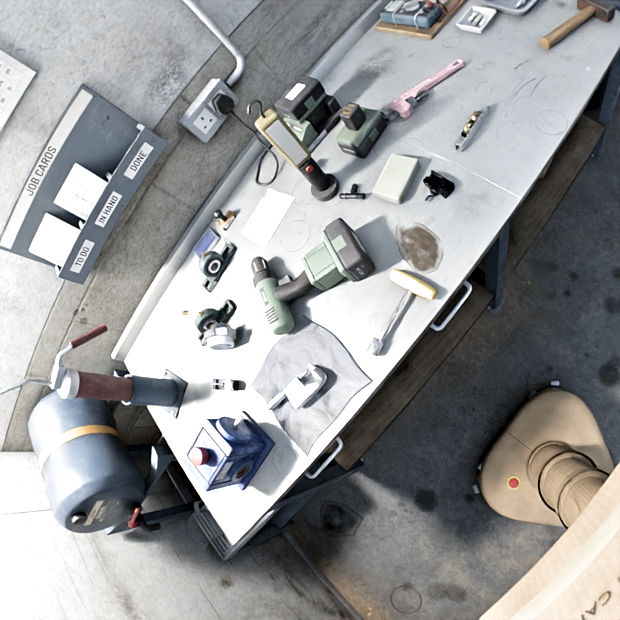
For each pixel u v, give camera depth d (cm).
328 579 149.3
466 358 141.4
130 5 49.0
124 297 96.2
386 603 134.3
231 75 73.7
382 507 145.7
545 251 131.7
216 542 123.2
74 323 88.6
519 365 130.2
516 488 100.5
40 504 88.2
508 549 116.8
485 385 135.5
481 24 66.5
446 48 72.1
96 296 89.1
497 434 129.4
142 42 56.2
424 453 142.2
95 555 88.6
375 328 68.8
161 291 102.0
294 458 71.9
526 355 129.5
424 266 66.2
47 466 77.7
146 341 103.2
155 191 82.9
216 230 96.7
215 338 79.2
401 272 65.9
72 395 65.1
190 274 98.5
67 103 54.6
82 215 70.5
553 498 64.5
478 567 120.6
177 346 95.5
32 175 58.2
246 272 87.8
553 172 114.0
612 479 26.1
